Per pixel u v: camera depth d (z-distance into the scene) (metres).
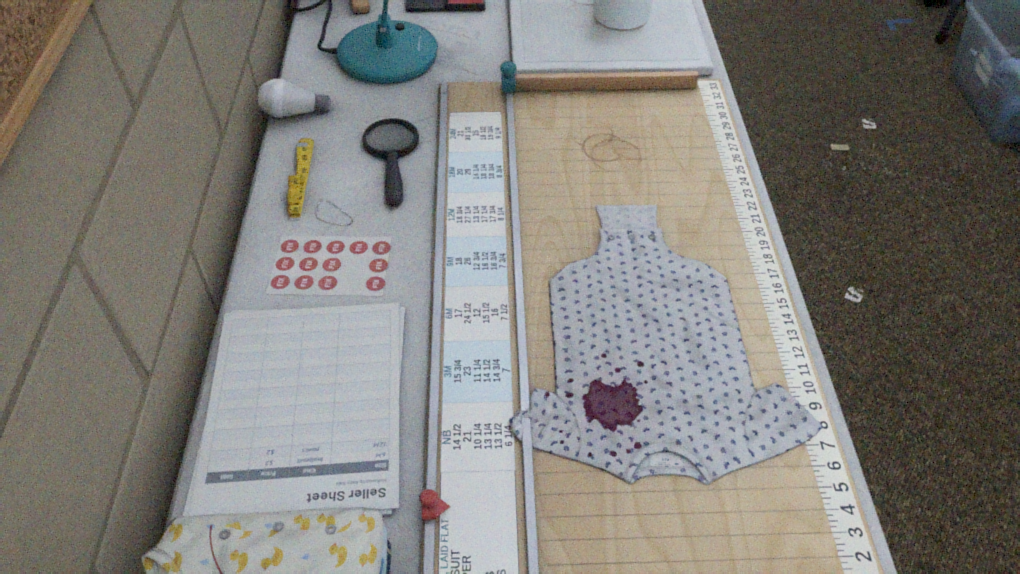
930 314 2.013
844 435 0.943
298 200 1.163
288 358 0.999
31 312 0.667
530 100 1.331
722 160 1.237
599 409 0.949
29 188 0.669
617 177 1.212
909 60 2.705
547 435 0.928
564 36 1.428
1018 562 1.611
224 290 1.156
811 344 1.027
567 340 1.013
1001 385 1.879
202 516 0.795
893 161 2.379
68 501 0.720
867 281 2.081
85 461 0.752
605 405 0.952
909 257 2.135
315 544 0.775
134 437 0.859
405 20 1.497
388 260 1.115
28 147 0.669
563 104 1.324
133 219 0.864
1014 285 2.075
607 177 1.212
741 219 1.156
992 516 1.673
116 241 0.823
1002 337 1.968
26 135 0.666
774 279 1.084
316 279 1.092
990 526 1.659
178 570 0.760
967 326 1.989
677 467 0.904
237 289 1.081
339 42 1.419
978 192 2.296
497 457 0.913
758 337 1.023
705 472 0.897
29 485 0.660
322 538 0.779
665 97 1.337
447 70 1.398
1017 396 1.860
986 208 2.255
